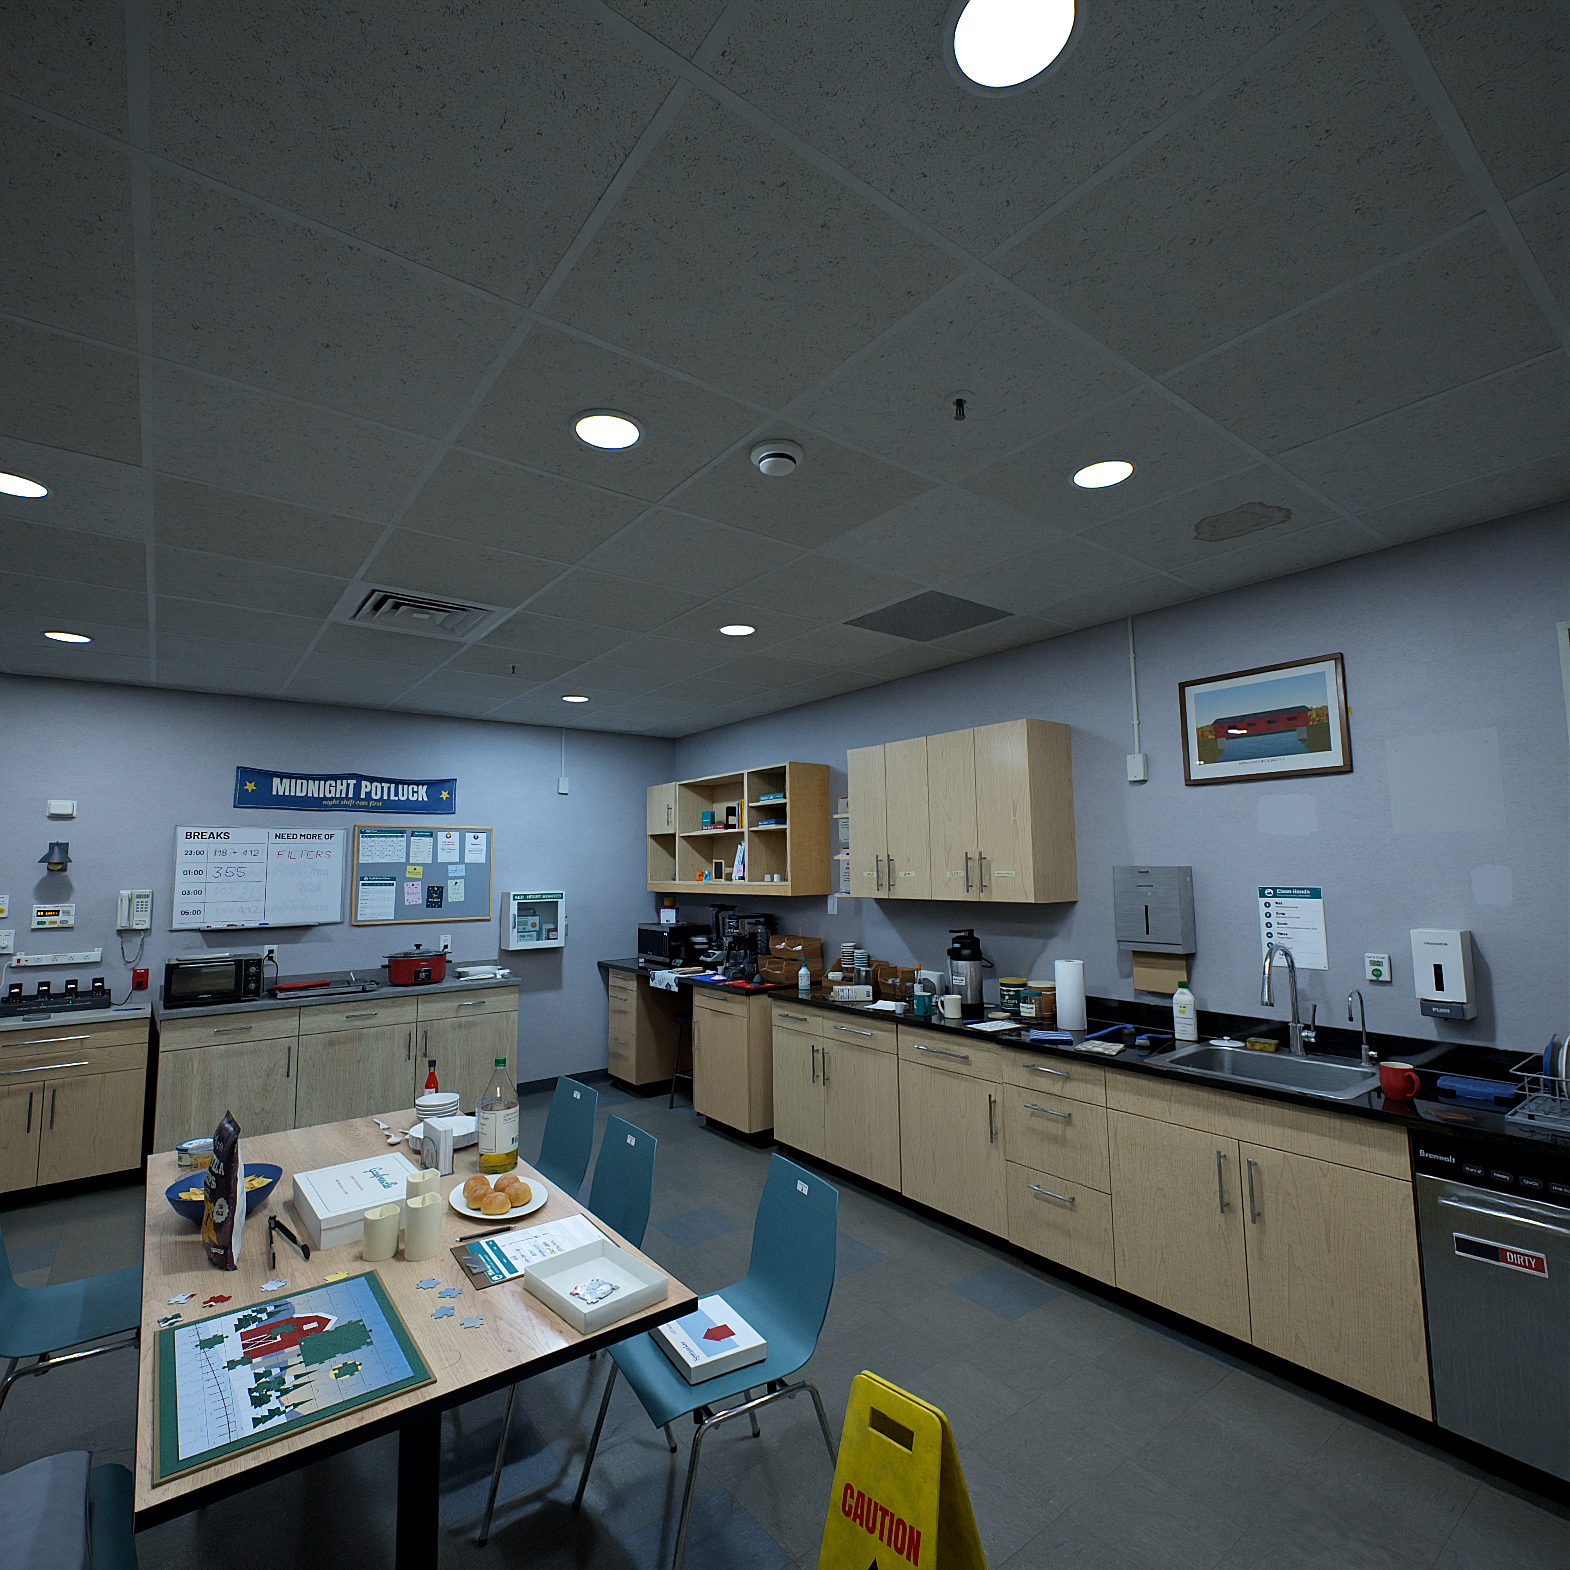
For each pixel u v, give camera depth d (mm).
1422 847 2742
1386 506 2531
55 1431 2366
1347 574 2958
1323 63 1123
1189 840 3364
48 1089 4028
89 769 4520
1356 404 1965
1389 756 2829
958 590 3254
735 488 2354
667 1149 4678
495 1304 1632
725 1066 4822
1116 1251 2890
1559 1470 1967
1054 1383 2523
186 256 1444
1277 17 1060
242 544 2706
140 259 1449
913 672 4621
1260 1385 2500
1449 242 1452
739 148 1243
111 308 1574
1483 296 1593
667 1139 4852
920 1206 3759
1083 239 1433
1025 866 3600
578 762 6281
